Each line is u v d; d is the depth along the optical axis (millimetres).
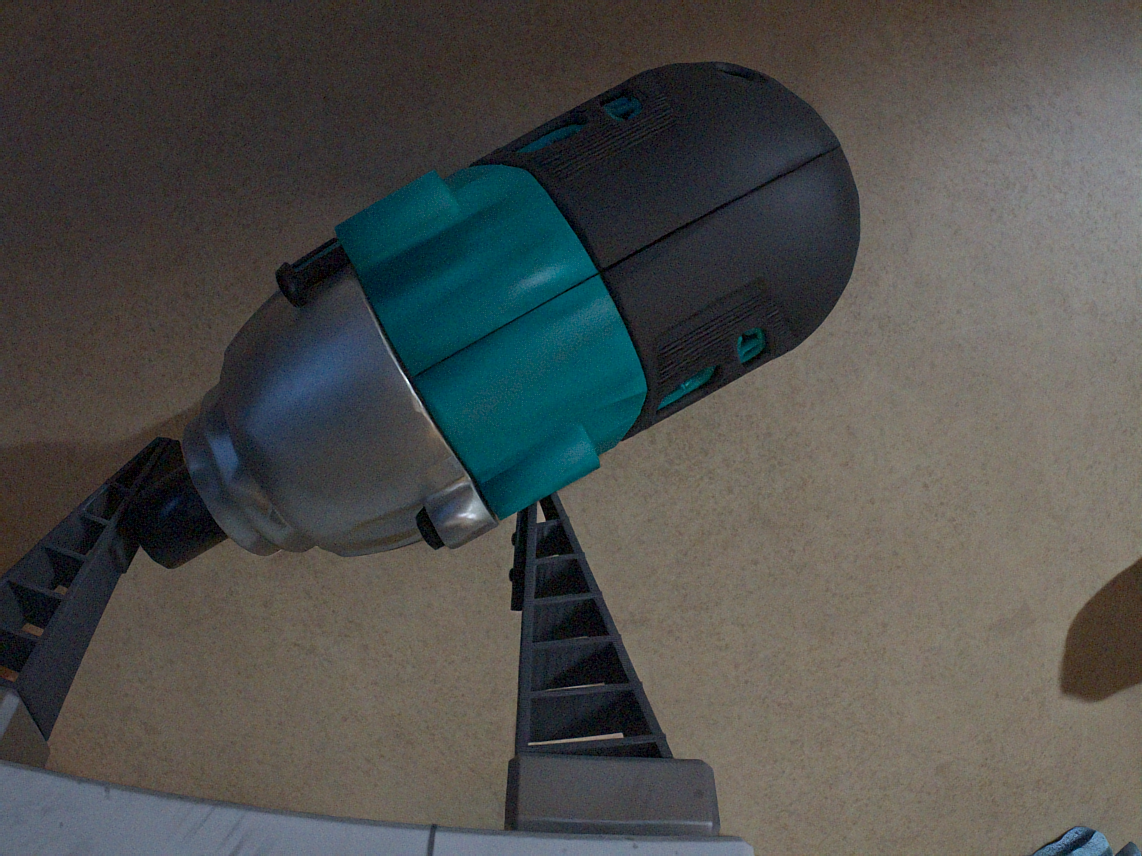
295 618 330
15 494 316
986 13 317
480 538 330
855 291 328
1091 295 335
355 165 310
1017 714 357
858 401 333
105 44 296
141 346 313
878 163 322
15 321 307
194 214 308
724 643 342
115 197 305
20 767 82
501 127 312
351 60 305
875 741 353
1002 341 335
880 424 335
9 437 313
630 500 332
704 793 103
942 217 327
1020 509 344
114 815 80
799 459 335
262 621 329
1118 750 365
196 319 313
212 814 82
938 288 330
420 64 307
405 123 309
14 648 114
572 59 310
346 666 333
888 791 357
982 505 343
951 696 353
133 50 297
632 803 101
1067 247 332
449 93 309
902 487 339
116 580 136
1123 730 363
